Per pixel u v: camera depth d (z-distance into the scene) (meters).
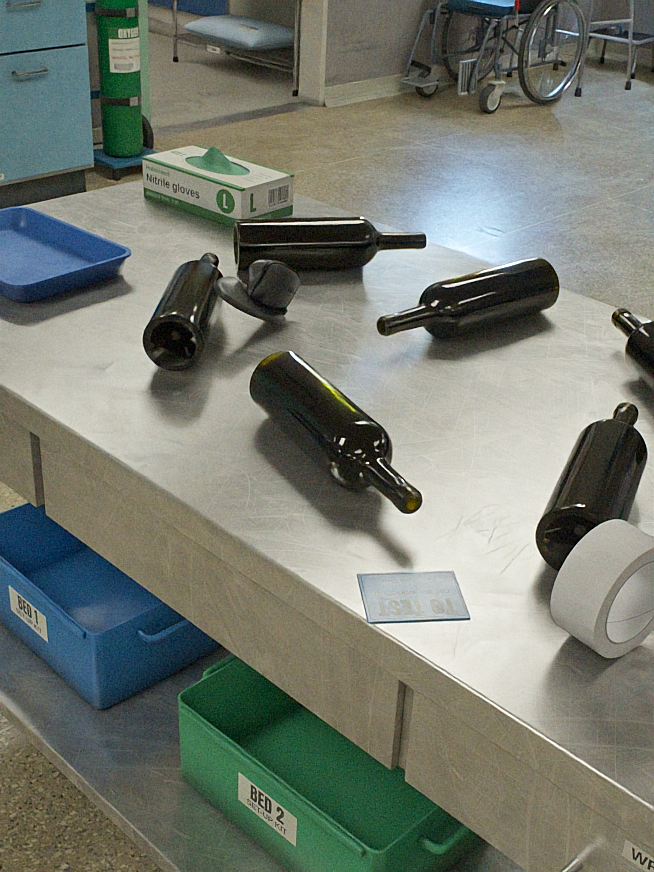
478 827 1.030
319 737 1.750
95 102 5.350
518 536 1.153
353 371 1.464
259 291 1.543
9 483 1.499
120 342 1.510
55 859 1.870
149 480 1.216
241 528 1.144
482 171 5.402
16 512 2.000
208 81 6.789
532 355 1.529
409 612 1.035
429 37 6.784
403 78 6.453
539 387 1.447
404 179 5.237
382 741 1.096
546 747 0.909
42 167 4.596
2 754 2.065
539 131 6.097
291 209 1.983
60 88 4.523
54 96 4.517
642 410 1.404
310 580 1.074
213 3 7.475
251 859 1.550
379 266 1.791
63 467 1.383
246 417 1.345
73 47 4.498
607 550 0.956
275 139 5.737
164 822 1.599
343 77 6.411
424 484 1.232
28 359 1.454
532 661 0.987
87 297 1.636
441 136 5.923
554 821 0.956
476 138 5.918
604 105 6.683
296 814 1.474
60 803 1.972
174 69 7.033
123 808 1.618
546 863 0.980
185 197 1.969
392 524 1.162
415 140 5.833
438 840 1.484
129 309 1.605
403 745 1.091
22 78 4.393
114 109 4.970
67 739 1.729
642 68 7.665
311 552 1.113
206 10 7.543
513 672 0.973
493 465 1.273
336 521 1.162
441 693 0.980
